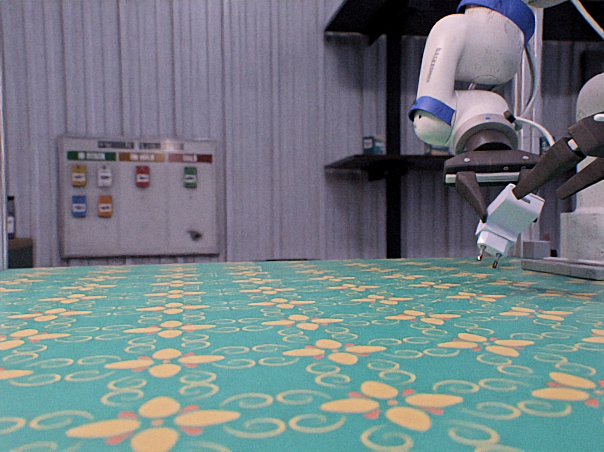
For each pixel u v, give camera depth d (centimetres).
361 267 99.6
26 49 299.9
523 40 78.2
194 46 316.5
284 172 328.2
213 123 319.0
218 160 316.2
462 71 78.0
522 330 45.2
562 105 363.1
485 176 69.6
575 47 362.3
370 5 290.1
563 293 66.7
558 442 23.4
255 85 324.2
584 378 32.4
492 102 76.3
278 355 37.0
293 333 43.8
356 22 314.3
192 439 23.5
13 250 267.2
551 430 24.6
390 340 41.2
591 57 361.7
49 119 302.2
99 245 304.5
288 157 328.2
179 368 34.2
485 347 39.3
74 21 304.9
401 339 41.6
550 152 54.2
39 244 302.5
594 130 51.7
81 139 302.2
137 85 311.3
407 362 35.2
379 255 339.8
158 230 310.5
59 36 303.5
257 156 324.6
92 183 303.5
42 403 28.7
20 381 32.7
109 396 29.3
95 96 307.1
